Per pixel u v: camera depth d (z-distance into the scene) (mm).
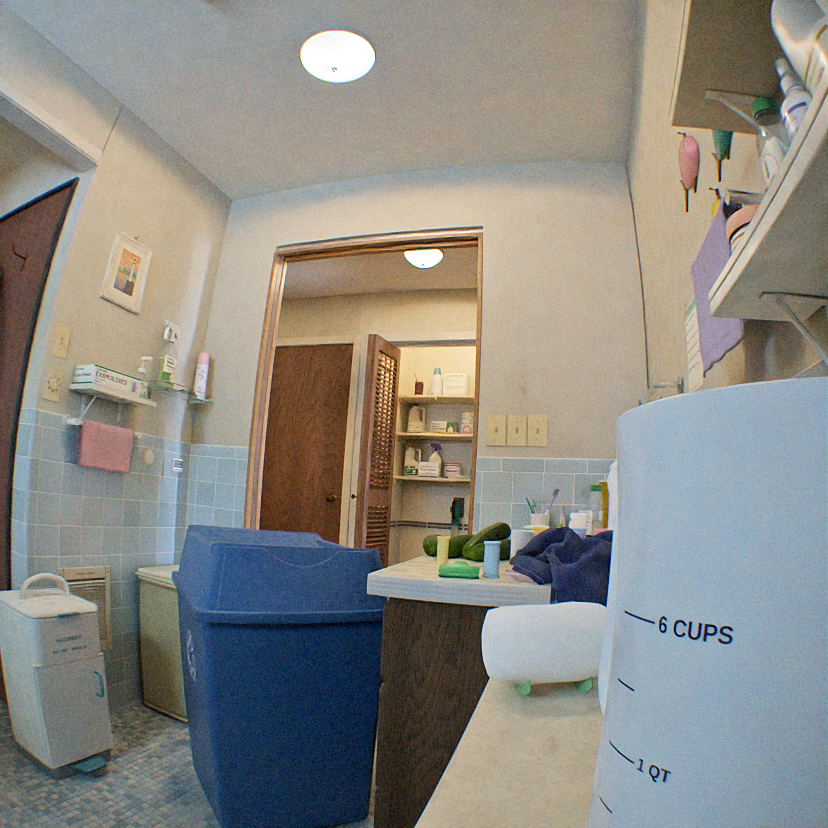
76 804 879
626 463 149
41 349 1429
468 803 232
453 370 4434
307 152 2056
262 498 3651
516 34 1325
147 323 1933
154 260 1940
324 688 1157
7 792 773
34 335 1458
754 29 372
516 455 1859
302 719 1115
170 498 2081
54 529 1445
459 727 760
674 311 1303
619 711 131
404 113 1789
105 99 1490
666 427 127
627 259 1867
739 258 422
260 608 1092
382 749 785
